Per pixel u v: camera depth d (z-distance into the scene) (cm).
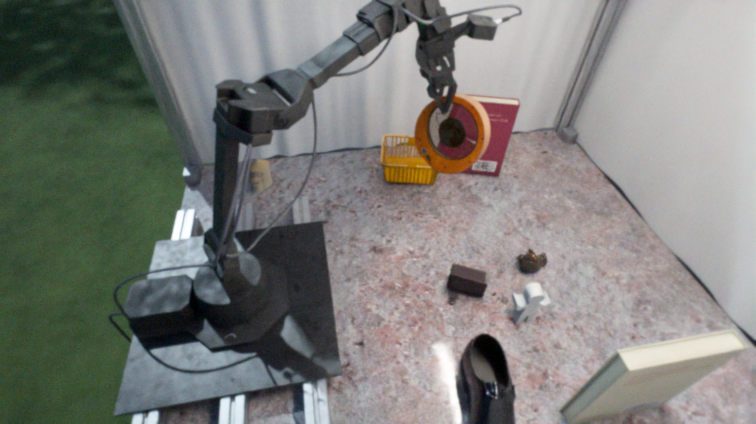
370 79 109.5
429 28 66.6
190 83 101.3
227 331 76.1
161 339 75.7
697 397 74.5
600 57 112.8
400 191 112.0
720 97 83.2
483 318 85.1
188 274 86.0
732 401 74.1
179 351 74.2
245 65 100.3
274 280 84.3
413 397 73.7
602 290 90.4
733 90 80.3
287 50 100.2
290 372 71.8
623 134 109.9
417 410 72.1
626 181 112.0
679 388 65.7
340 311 85.7
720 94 83.1
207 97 104.0
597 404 63.5
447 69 66.6
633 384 58.9
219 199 63.8
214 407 71.9
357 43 60.1
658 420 71.6
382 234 100.9
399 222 103.9
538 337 82.3
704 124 87.2
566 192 112.9
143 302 75.0
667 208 98.4
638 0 99.3
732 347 56.2
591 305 87.7
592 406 63.8
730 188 82.7
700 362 57.0
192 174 110.2
